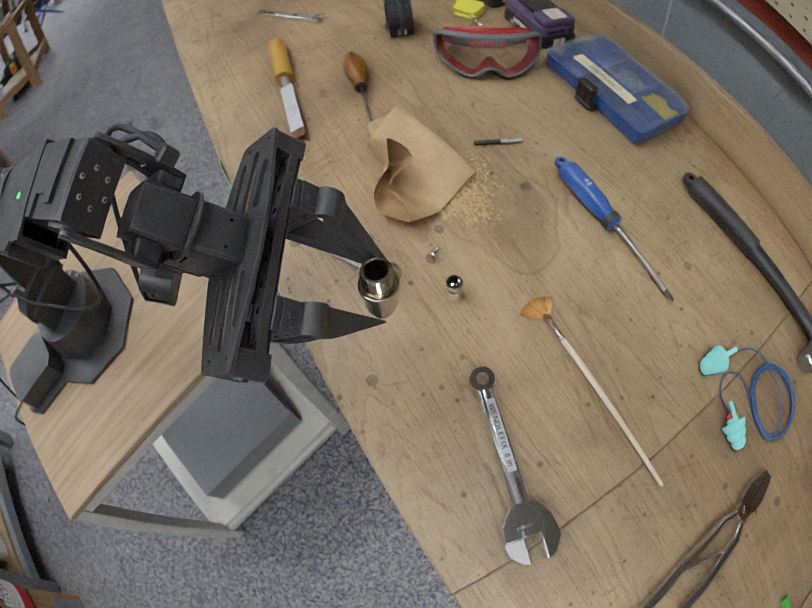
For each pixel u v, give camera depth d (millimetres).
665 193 567
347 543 1231
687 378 464
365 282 306
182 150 1923
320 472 1323
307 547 1230
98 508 632
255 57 751
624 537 402
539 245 546
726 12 424
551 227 555
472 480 444
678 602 358
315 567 1203
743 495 388
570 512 421
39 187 196
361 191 596
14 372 611
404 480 449
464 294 527
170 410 640
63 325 608
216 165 1856
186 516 1276
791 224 517
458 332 509
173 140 1962
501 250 547
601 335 495
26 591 747
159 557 1215
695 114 610
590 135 615
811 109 390
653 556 388
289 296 542
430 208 570
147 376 652
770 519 375
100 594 1136
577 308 510
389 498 1280
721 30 474
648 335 489
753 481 391
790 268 506
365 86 656
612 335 494
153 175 248
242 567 1206
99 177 205
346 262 550
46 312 580
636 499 417
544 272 531
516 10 700
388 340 511
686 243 534
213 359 262
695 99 591
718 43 497
